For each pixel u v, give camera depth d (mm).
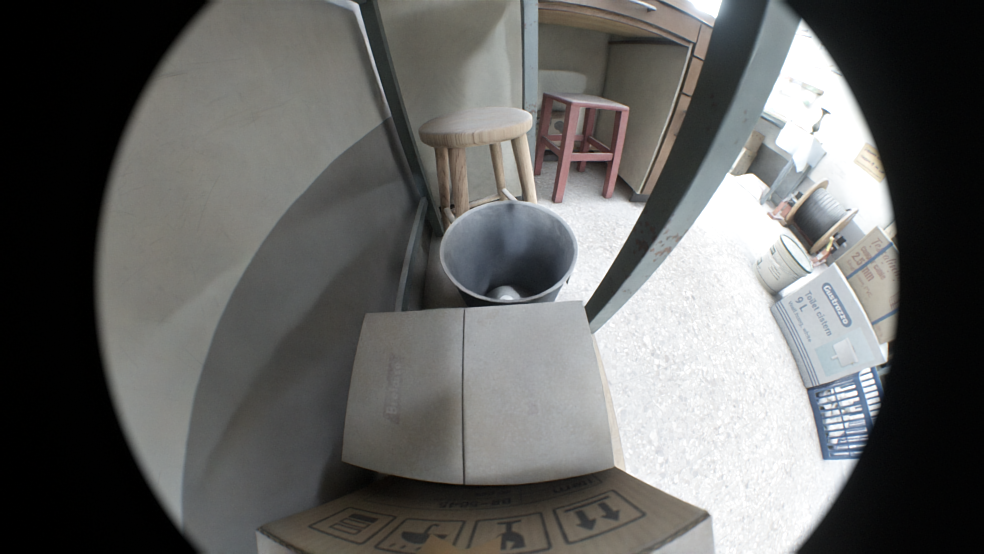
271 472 88
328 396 208
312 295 217
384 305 414
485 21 284
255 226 131
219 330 86
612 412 252
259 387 114
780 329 410
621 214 825
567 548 51
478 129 283
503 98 474
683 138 81
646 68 454
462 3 238
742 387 355
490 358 177
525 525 79
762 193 948
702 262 644
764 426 259
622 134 633
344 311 281
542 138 845
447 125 327
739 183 1133
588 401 149
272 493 76
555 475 118
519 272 586
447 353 182
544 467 122
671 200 107
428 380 169
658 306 562
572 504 92
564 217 823
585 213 834
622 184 981
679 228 120
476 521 89
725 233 740
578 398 152
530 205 400
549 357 174
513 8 256
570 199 898
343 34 181
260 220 137
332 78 201
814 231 500
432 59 355
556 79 746
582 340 181
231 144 84
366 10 172
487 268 552
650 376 448
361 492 118
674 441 336
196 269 68
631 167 782
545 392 157
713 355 438
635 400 420
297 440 136
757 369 367
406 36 288
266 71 87
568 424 140
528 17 236
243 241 117
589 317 277
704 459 282
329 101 212
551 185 976
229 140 80
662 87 435
